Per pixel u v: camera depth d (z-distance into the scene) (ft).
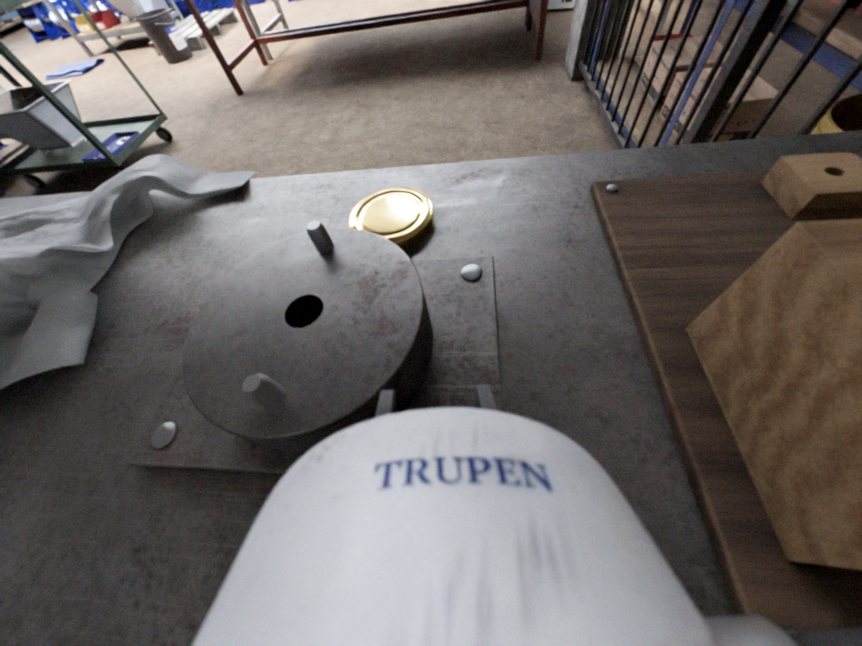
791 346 0.377
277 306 0.548
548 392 0.566
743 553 0.397
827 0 2.222
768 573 0.384
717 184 0.762
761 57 2.350
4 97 6.313
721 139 4.021
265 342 0.509
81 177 6.834
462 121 6.189
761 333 0.417
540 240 0.770
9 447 0.634
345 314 0.520
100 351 0.744
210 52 10.844
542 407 0.553
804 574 0.380
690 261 0.648
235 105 8.006
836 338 0.330
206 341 0.524
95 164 6.049
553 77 6.752
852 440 0.317
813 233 0.356
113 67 11.268
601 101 5.286
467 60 7.807
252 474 0.549
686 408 0.497
